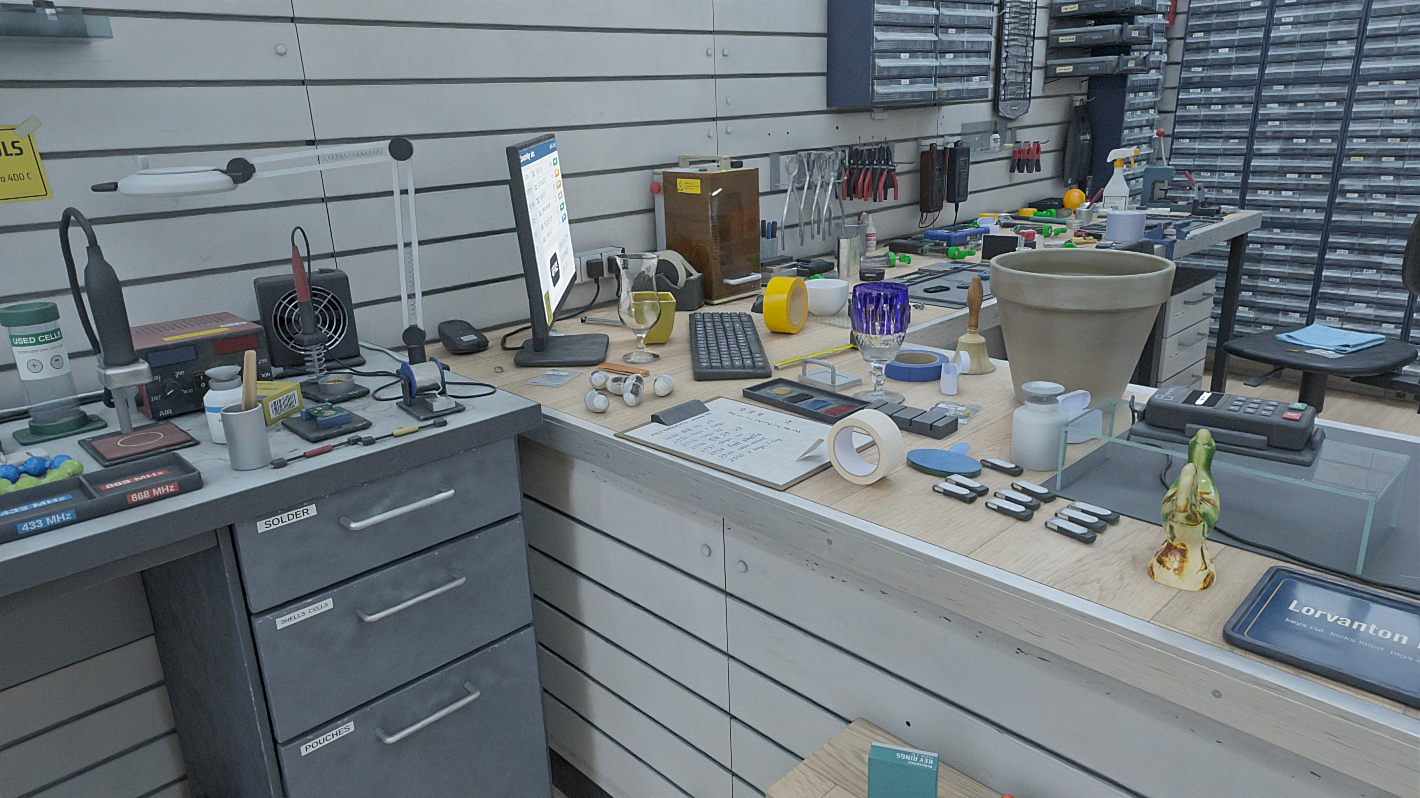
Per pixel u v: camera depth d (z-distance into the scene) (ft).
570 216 6.775
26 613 4.686
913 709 3.558
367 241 5.756
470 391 4.715
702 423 4.470
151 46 4.790
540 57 6.352
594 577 5.003
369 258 5.786
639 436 4.330
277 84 5.262
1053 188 11.919
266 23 5.135
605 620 5.027
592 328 6.470
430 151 5.929
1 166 4.470
